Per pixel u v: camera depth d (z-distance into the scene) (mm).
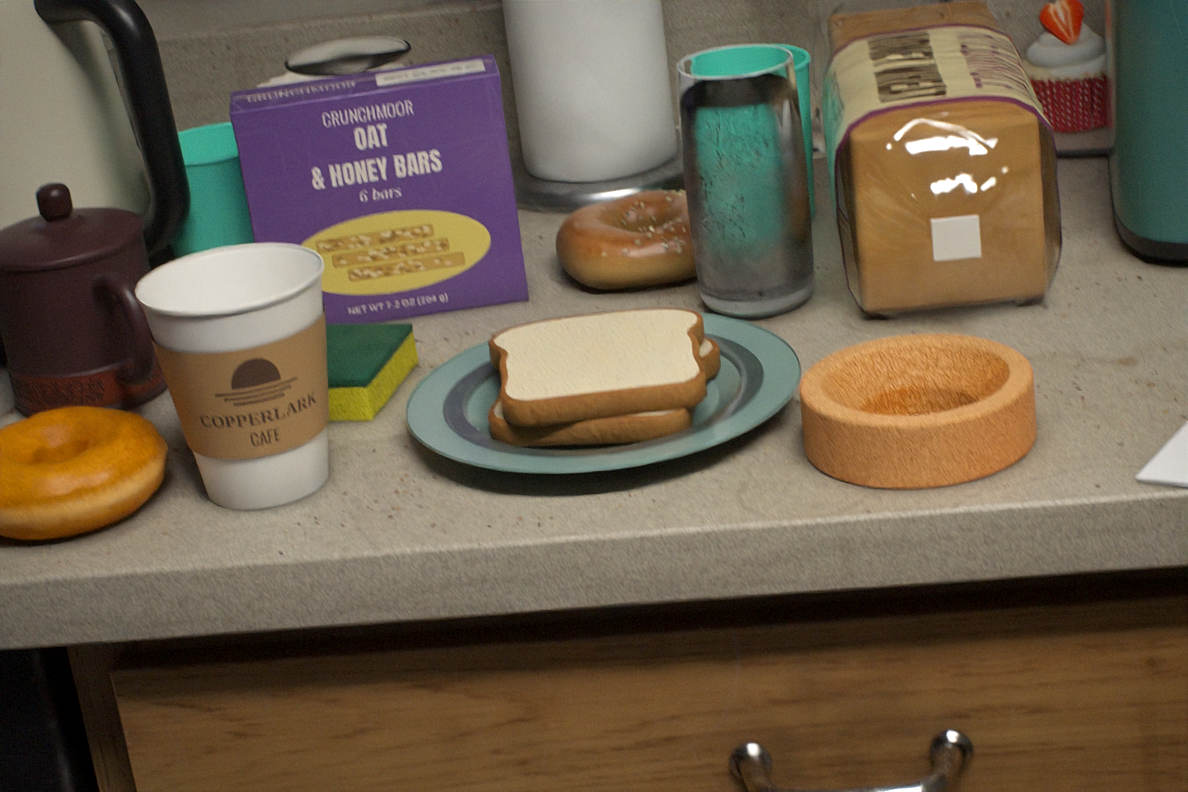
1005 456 1142
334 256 1400
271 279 1228
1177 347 1251
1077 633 1159
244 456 1185
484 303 1421
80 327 1314
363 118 1372
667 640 1176
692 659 1179
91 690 1234
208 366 1161
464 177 1391
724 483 1167
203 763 1222
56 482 1178
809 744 1193
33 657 1208
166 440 1296
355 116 1371
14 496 1179
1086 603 1153
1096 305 1315
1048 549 1118
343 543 1156
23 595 1166
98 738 1244
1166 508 1106
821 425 1152
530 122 1576
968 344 1202
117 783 1254
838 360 1202
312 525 1179
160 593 1160
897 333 1312
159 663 1206
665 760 1203
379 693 1199
